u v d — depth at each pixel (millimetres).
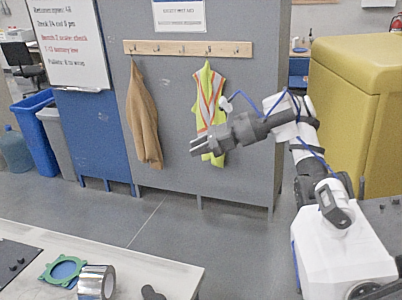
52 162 3436
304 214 897
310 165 1032
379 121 1821
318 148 1055
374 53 1922
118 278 1216
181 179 2802
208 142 909
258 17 2006
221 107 903
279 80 2200
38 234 1445
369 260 734
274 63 2099
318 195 777
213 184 2711
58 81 2745
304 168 1039
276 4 1939
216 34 2139
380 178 2024
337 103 2092
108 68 2527
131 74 2347
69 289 1187
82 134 2951
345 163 2059
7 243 1400
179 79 2377
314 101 2435
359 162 1934
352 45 2111
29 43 5925
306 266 793
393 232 789
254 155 2456
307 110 1111
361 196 932
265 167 2471
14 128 3762
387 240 772
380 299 656
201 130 2334
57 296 1165
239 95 2278
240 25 2063
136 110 2443
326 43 2235
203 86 2192
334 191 782
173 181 2843
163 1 2153
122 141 2830
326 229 796
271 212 2652
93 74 2593
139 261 1280
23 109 3086
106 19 2354
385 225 811
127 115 2678
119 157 2928
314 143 1075
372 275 720
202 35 2173
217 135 923
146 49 2332
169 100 2485
